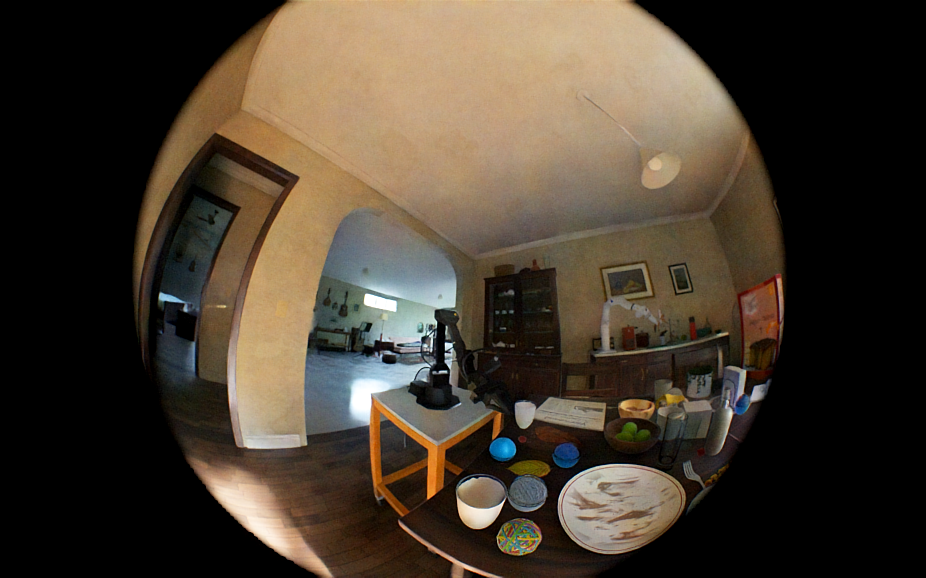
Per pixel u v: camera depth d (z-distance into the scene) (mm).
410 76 648
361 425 1219
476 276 3148
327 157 1131
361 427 1185
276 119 614
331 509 259
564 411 519
